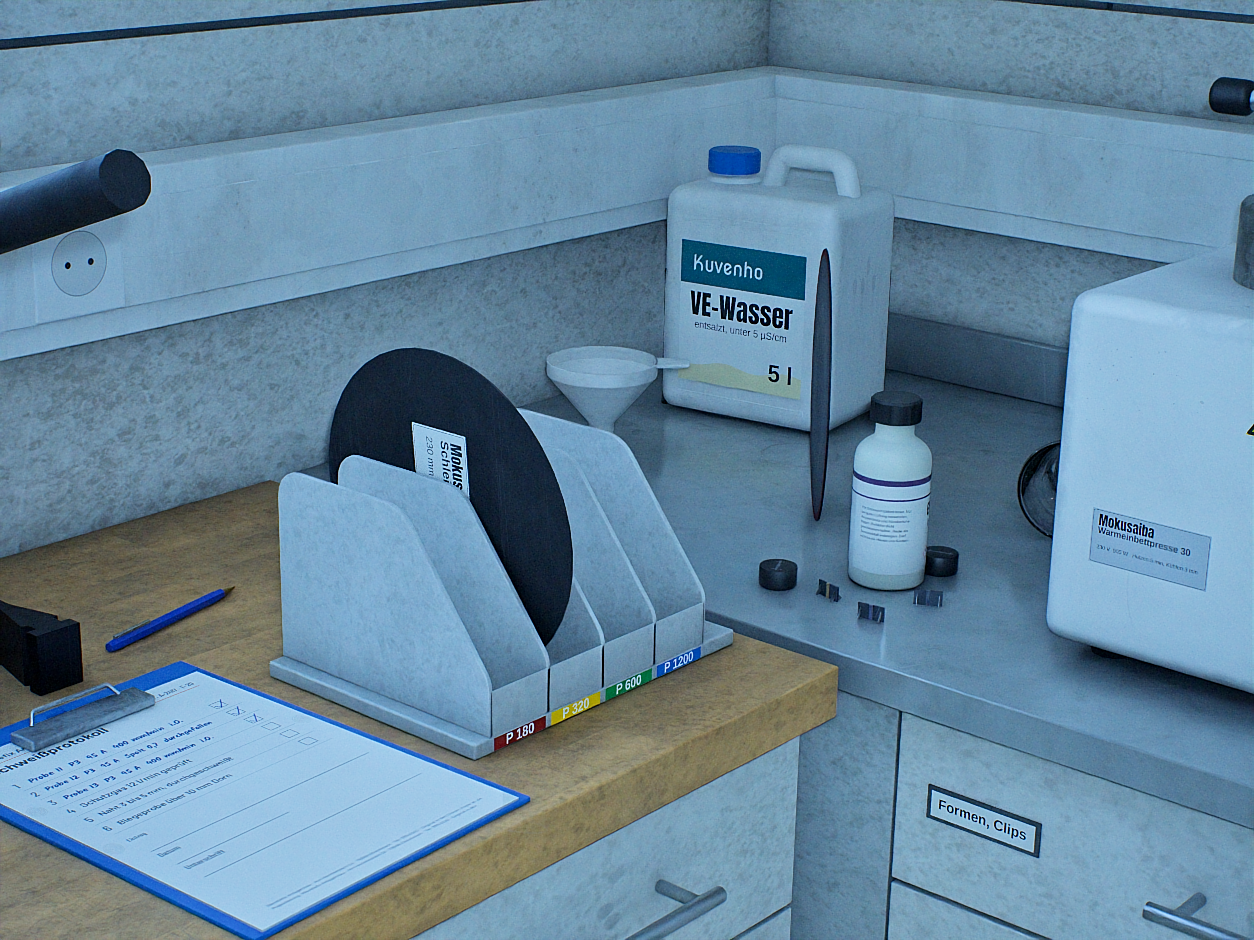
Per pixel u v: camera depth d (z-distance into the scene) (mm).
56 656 1470
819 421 1816
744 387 2103
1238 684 1478
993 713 1492
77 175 899
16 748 1379
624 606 1514
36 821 1286
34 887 1218
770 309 2066
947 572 1721
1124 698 1501
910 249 2291
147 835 1270
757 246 2059
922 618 1636
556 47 2096
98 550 1742
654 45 2207
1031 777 1519
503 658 1445
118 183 894
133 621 1599
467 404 1411
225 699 1457
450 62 1992
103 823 1283
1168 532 1485
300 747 1388
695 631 1540
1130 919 1491
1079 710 1480
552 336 2183
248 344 1878
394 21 1928
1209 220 1995
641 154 2131
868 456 1665
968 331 2248
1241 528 1449
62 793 1320
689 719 1453
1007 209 2132
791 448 2045
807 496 1909
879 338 2137
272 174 1782
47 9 1653
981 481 1960
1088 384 1501
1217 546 1463
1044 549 1789
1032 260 2197
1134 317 1467
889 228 2110
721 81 2222
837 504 1890
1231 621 1469
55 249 1630
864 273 2081
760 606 1653
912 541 1678
